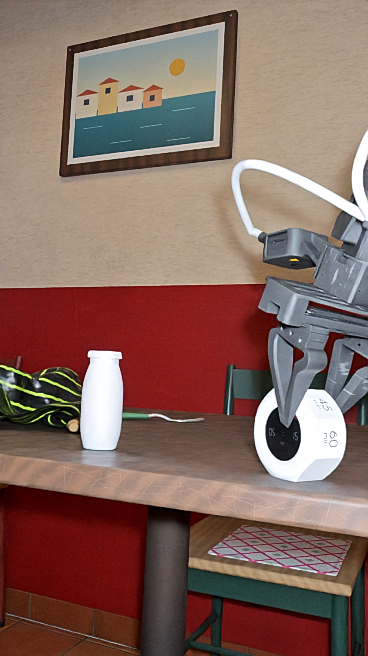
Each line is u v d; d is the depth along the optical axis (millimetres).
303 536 1395
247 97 1791
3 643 1778
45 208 2070
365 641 1524
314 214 1675
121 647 1789
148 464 546
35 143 2114
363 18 1665
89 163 1978
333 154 1667
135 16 1984
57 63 2104
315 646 1574
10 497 2026
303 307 437
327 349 1628
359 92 1652
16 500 2014
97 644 1801
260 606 1643
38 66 2139
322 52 1706
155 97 1893
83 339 1959
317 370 460
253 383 1616
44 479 541
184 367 1800
